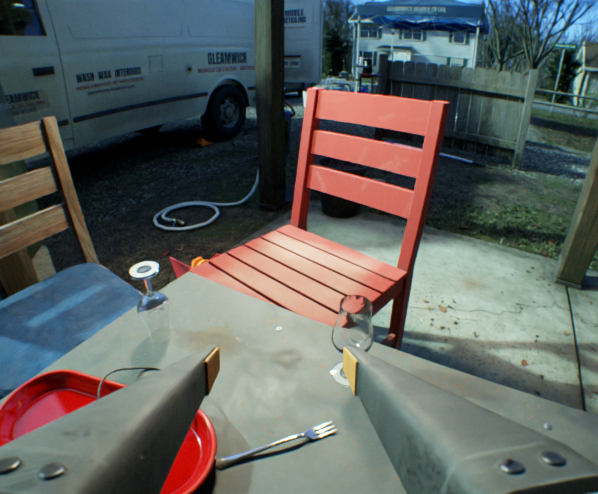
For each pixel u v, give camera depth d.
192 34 3.554
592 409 0.998
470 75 3.640
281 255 1.030
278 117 2.192
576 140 6.501
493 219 2.436
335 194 1.084
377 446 0.372
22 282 1.069
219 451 0.364
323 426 0.395
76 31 2.465
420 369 0.472
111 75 2.885
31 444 0.055
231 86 4.365
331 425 0.398
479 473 0.053
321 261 1.001
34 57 2.240
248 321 0.563
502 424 0.070
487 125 3.801
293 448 0.371
